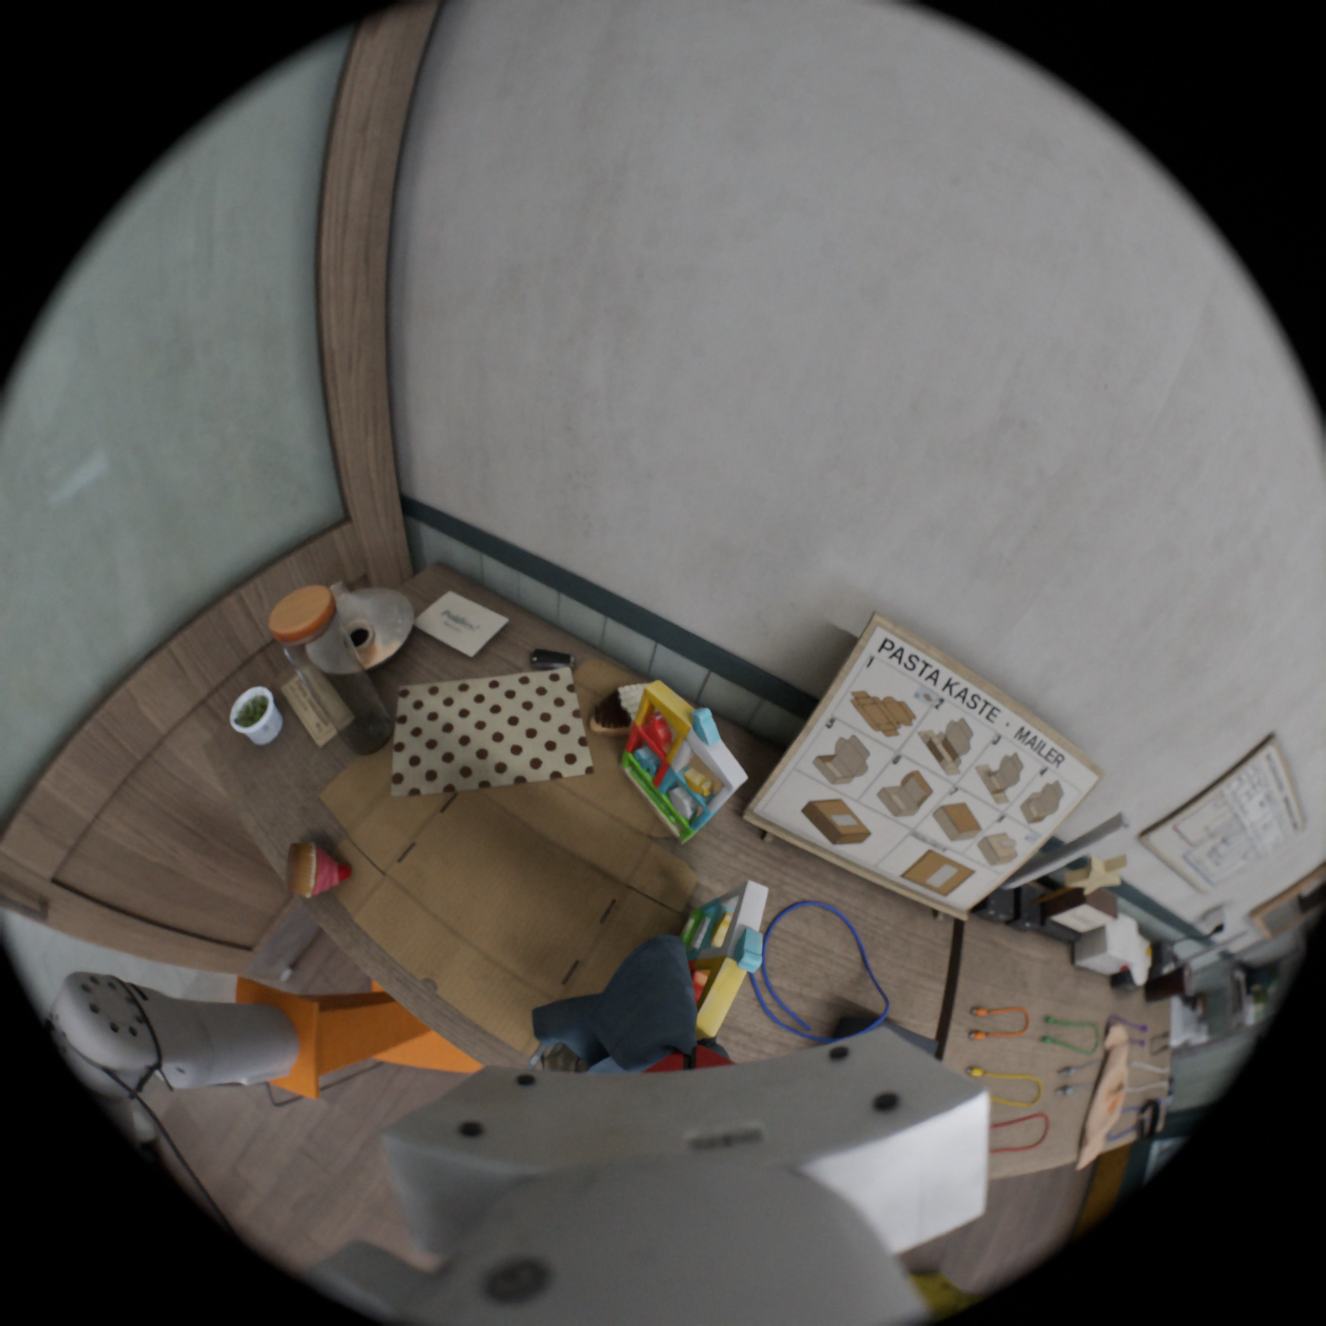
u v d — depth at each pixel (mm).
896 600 413
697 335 330
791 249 234
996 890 466
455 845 426
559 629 710
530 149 208
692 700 675
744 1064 86
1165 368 104
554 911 405
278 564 464
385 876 374
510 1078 81
